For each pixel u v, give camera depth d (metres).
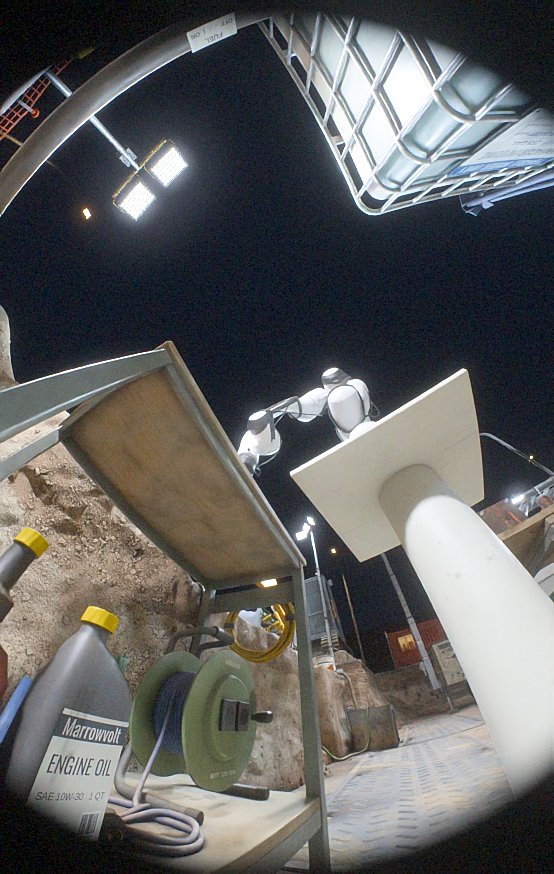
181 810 0.129
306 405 0.929
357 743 1.301
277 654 0.591
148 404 0.492
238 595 0.778
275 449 0.896
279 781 0.552
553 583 1.411
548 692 0.073
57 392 0.178
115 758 0.102
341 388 0.631
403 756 0.819
